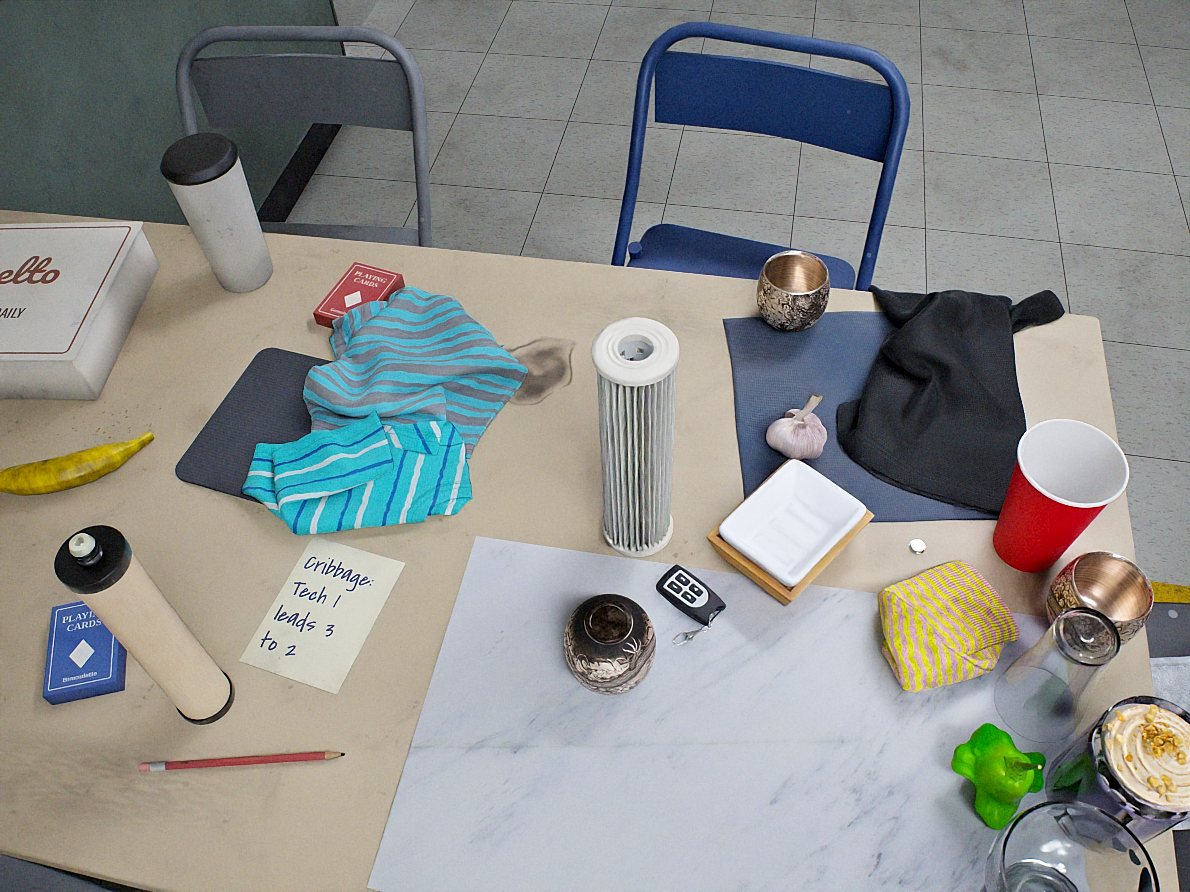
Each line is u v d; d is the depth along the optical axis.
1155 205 2.326
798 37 1.386
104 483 1.019
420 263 1.202
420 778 0.813
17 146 1.534
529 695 0.853
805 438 0.965
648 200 2.413
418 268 1.197
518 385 1.070
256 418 1.057
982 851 0.755
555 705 0.846
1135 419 1.937
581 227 2.363
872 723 0.823
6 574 0.955
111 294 1.112
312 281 1.192
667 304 1.139
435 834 0.784
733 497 0.972
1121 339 2.068
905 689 0.828
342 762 0.826
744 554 0.883
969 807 0.776
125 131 1.791
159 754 0.837
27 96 1.539
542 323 1.130
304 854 0.781
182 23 1.912
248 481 0.998
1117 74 2.666
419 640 0.893
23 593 0.941
